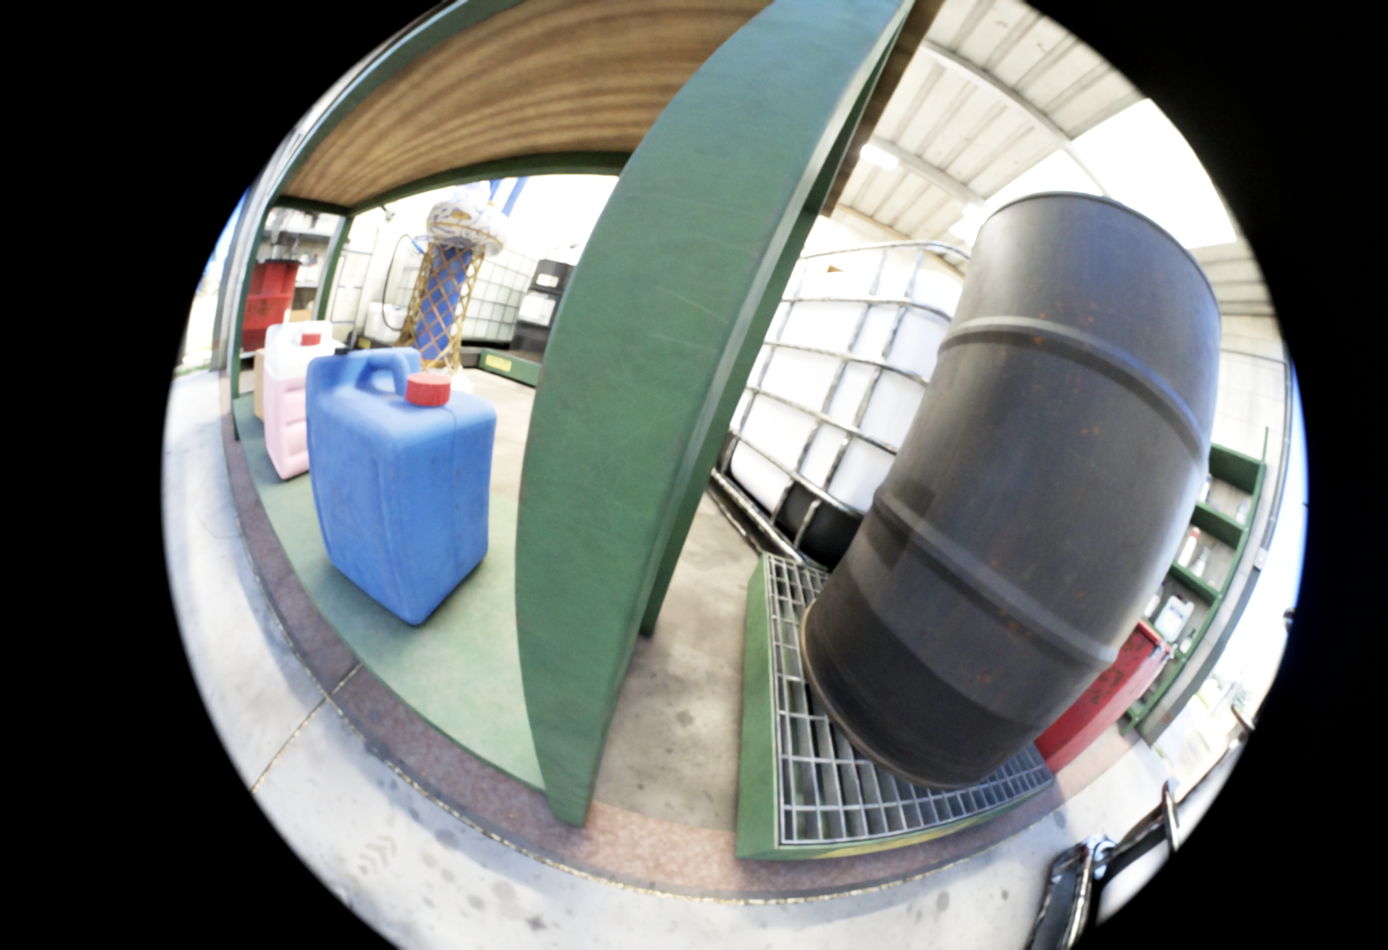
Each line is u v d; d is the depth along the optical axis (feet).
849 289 3.093
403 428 0.609
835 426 2.969
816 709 1.418
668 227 0.165
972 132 2.377
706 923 0.439
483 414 1.007
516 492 2.879
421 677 0.657
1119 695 0.809
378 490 0.590
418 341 2.502
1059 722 1.144
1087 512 0.639
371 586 0.703
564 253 7.983
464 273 2.511
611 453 0.217
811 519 3.147
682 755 1.296
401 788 0.406
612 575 0.250
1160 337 0.335
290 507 0.605
